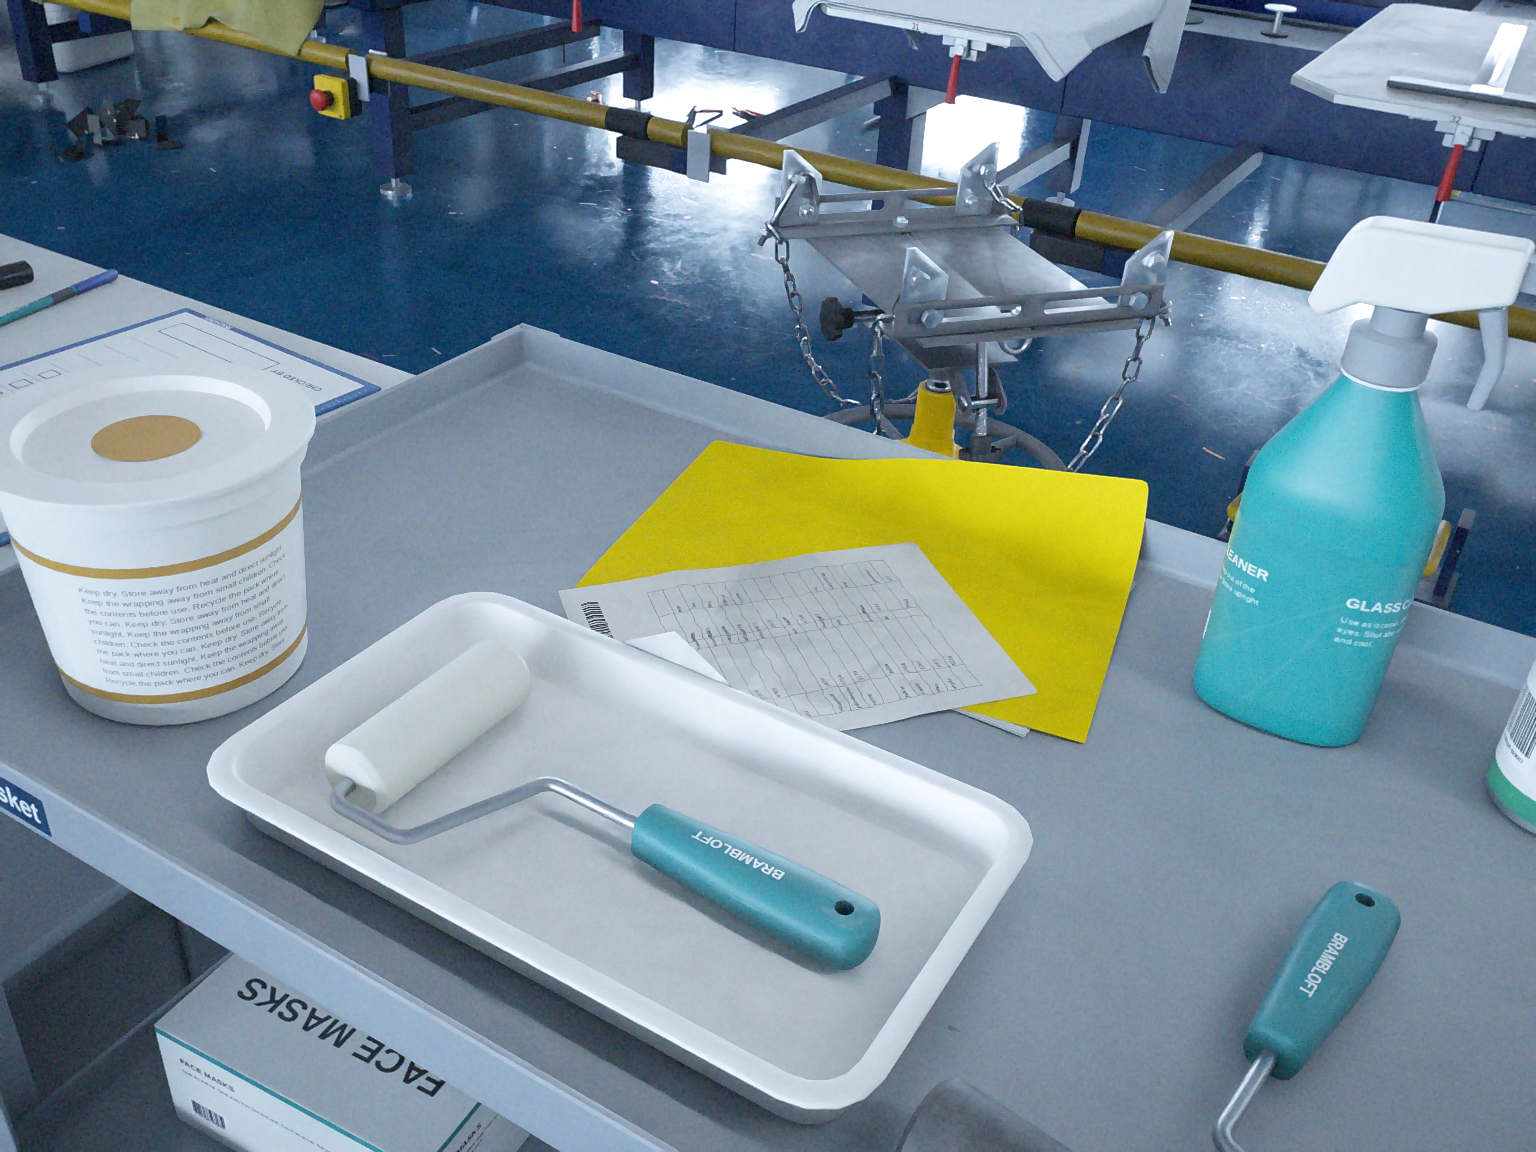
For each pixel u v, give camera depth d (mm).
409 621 674
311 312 3264
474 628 696
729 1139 478
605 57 4694
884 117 3124
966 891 581
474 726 622
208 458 614
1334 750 678
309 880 569
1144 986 546
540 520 821
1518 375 3346
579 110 2494
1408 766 671
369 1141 760
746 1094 486
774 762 634
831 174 2289
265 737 600
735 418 926
